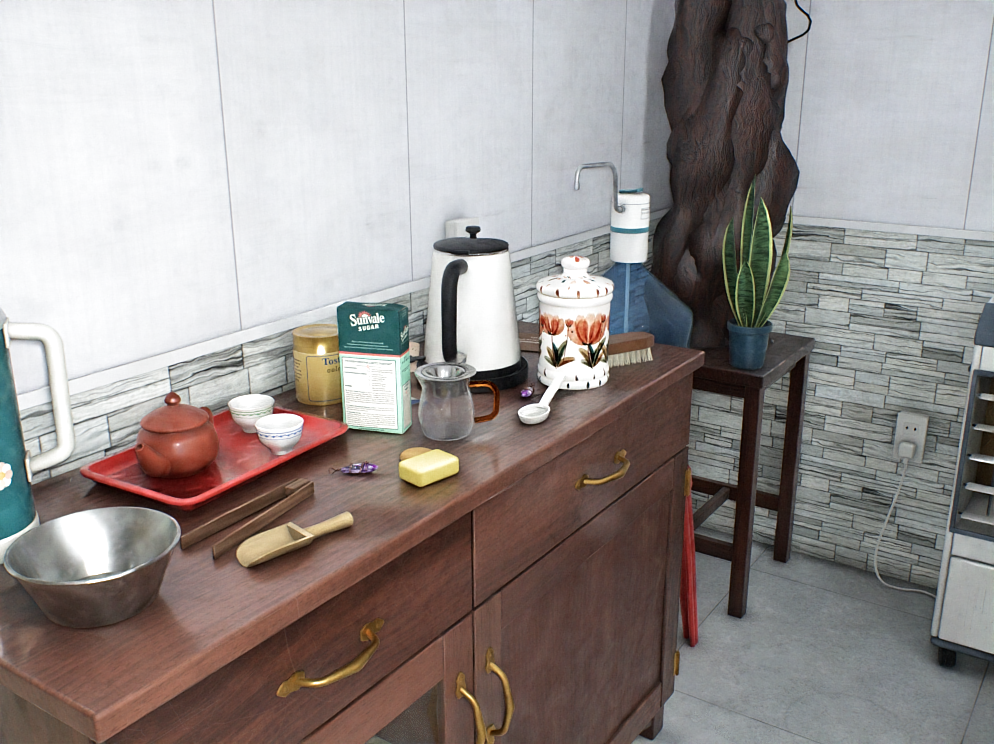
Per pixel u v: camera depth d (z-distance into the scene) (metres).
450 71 1.749
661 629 1.852
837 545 2.631
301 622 0.982
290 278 1.510
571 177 2.166
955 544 2.083
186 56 1.286
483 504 1.231
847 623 2.362
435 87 1.722
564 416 1.422
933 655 2.234
